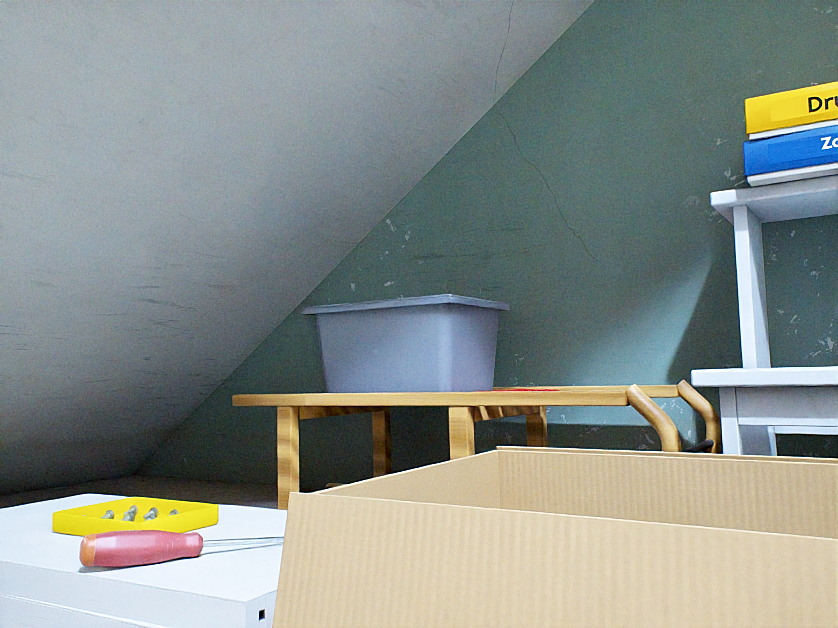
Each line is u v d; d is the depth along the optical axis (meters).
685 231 1.273
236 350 1.748
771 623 0.342
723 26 1.260
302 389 1.707
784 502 0.641
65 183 1.066
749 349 1.026
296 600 0.484
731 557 0.358
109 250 1.230
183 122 1.089
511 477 0.776
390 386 1.218
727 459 0.667
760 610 0.346
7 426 1.497
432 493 0.665
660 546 0.376
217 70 1.045
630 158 1.331
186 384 1.753
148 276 1.341
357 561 0.467
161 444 1.951
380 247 1.612
